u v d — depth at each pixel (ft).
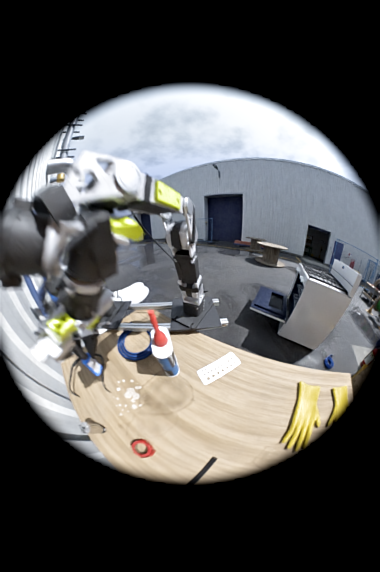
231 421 0.500
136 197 0.353
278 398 0.563
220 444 0.298
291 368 0.810
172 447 0.288
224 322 1.587
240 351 1.222
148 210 0.616
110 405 0.560
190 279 1.313
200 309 1.655
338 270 2.154
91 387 0.662
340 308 1.643
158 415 0.585
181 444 0.323
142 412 0.587
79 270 0.263
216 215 29.805
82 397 0.497
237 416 0.534
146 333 1.548
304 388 0.498
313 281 2.399
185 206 0.720
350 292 1.266
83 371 0.801
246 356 1.142
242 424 0.444
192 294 1.441
